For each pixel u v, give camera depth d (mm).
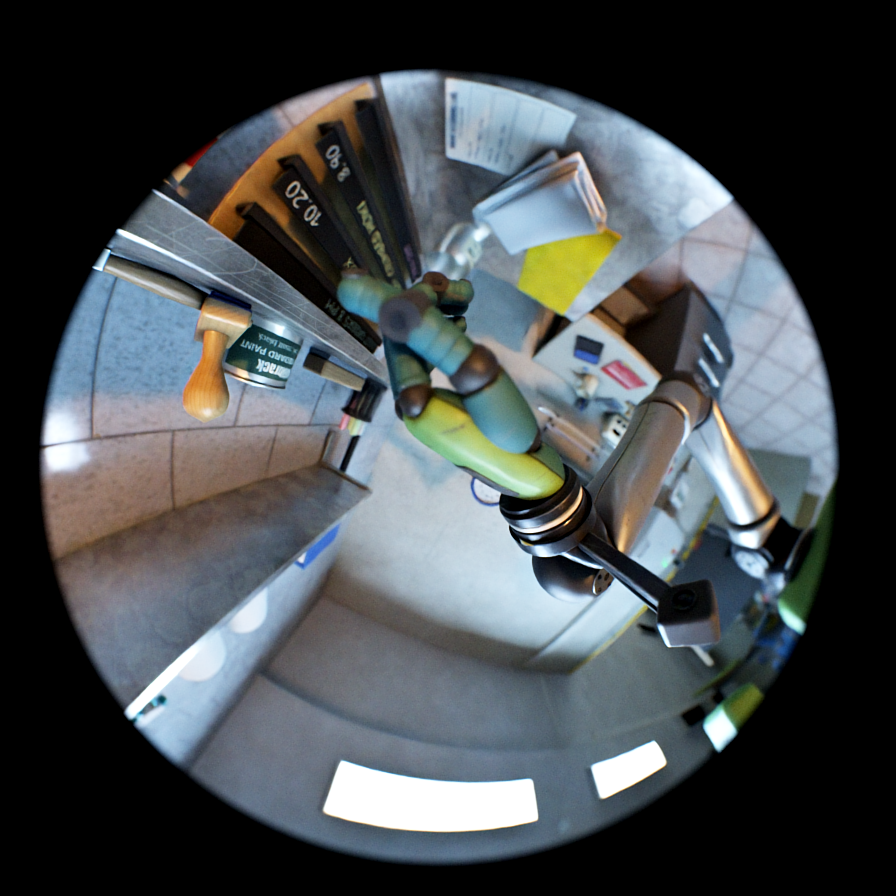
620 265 224
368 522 1282
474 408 80
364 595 1425
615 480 146
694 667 1815
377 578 1374
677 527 999
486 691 1211
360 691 905
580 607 1327
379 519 1271
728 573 711
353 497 514
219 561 178
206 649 139
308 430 459
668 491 1078
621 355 553
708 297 402
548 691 1312
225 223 73
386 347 99
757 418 566
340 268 224
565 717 1032
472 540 1253
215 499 246
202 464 213
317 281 207
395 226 242
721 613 608
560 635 1364
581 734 847
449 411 83
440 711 955
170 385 126
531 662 1441
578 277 314
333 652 1074
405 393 83
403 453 1173
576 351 692
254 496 313
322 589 1357
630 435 172
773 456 533
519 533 128
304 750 396
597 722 958
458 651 1504
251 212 74
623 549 118
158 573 106
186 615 102
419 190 225
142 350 78
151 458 129
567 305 418
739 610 485
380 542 1306
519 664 1518
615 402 842
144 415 106
